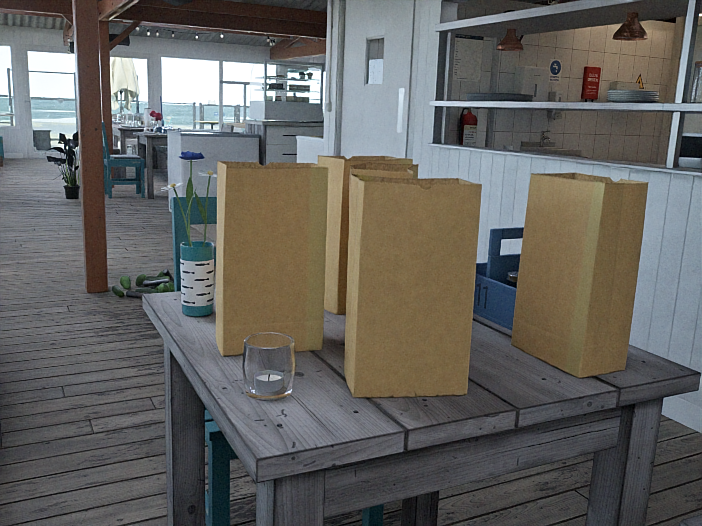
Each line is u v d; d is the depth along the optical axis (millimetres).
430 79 4012
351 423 818
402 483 888
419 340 880
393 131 4482
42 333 3362
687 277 2578
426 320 875
